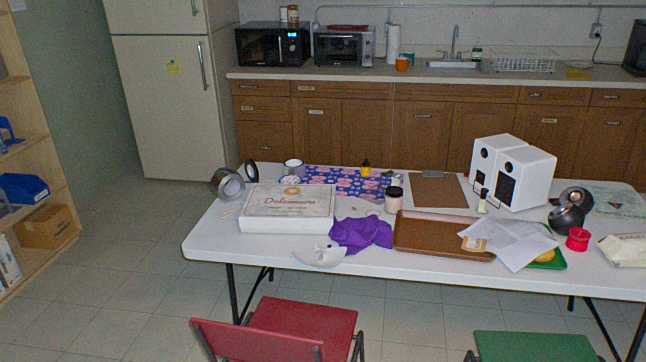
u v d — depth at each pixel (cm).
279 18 358.7
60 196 281.9
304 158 347.7
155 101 330.9
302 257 153.8
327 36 311.7
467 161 325.3
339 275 258.0
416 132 321.6
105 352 211.7
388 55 331.4
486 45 339.3
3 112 258.5
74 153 324.6
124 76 325.5
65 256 280.0
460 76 298.2
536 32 330.7
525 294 240.2
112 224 312.0
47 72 294.7
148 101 331.9
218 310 235.1
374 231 160.2
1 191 238.9
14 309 238.7
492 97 300.4
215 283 254.2
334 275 258.1
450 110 309.5
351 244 158.4
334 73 312.8
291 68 328.8
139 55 315.6
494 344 154.4
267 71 322.4
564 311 228.3
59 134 308.8
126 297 245.4
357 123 326.2
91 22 333.4
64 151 314.5
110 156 366.1
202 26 297.7
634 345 158.6
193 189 355.1
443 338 214.7
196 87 319.7
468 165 326.7
